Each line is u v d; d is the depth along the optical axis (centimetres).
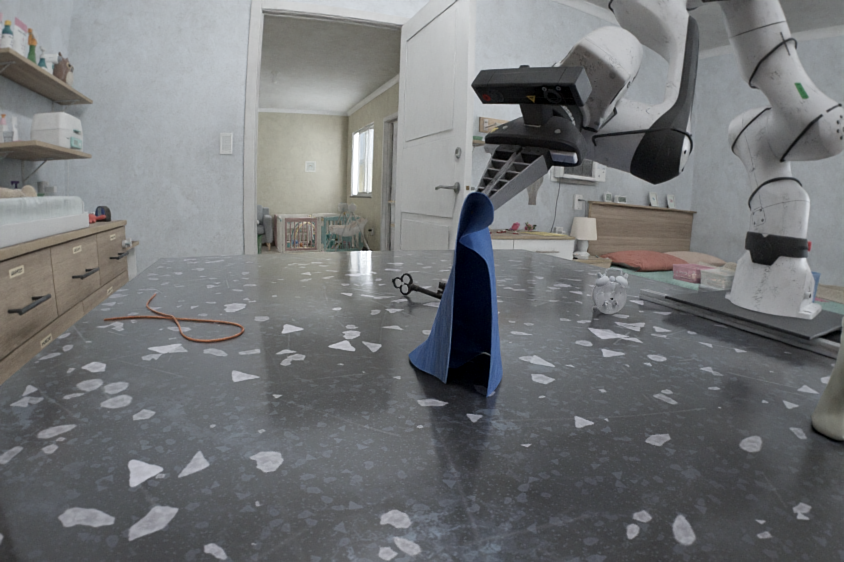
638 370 47.9
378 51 448.1
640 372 47.2
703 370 47.4
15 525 18.1
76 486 22.8
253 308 69.7
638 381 44.7
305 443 31.8
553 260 141.3
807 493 23.3
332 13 231.3
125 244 164.7
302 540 21.7
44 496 21.1
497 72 42.0
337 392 41.0
